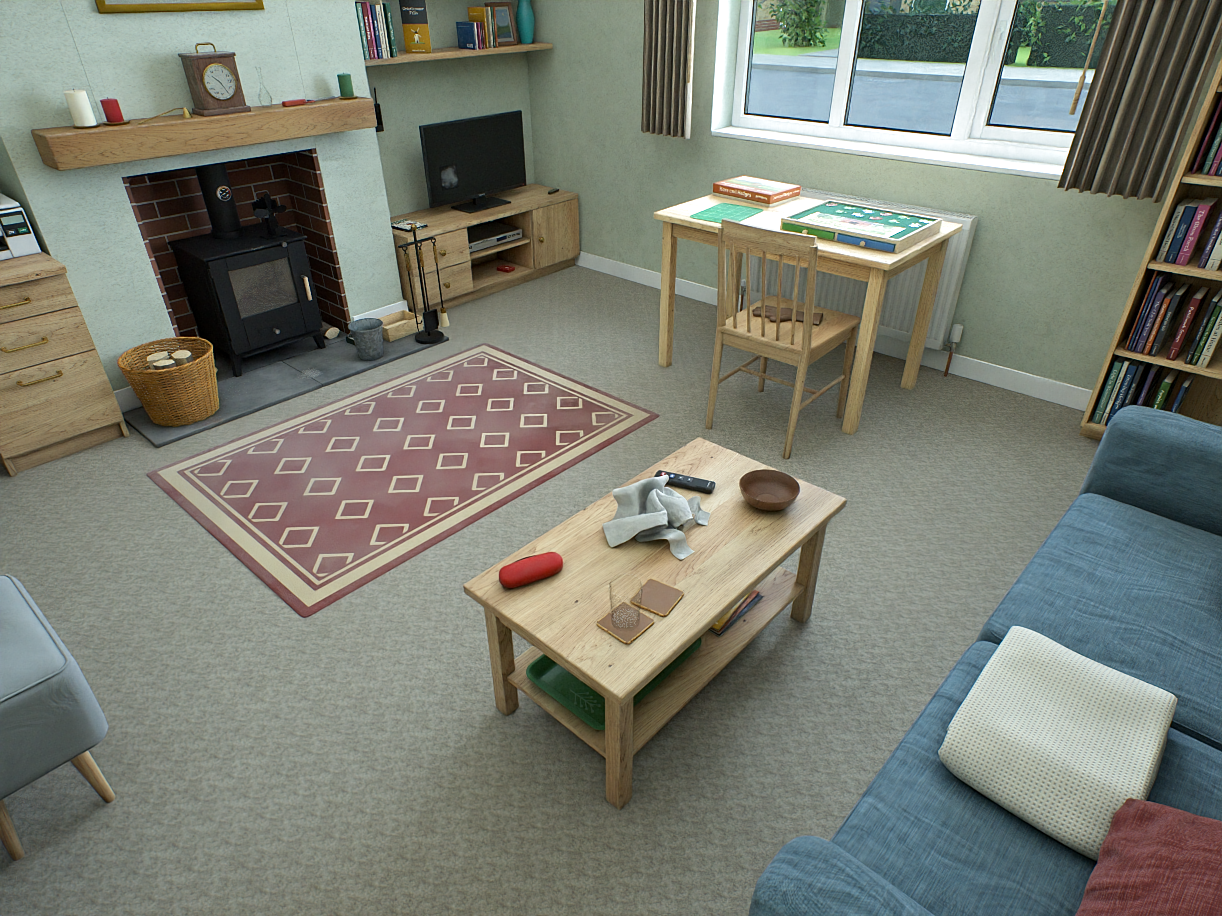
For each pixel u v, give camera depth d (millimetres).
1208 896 1021
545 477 2962
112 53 2950
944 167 3372
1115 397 3026
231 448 3169
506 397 3527
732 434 3235
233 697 2085
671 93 3890
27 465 3056
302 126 3379
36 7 2754
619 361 3857
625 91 4345
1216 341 2748
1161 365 2964
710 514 2034
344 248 3906
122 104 3026
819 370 3744
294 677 2140
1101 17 2594
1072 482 2909
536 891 1638
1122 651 1624
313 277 4127
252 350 3676
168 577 2504
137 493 2911
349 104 3496
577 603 1752
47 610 2383
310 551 2597
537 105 4838
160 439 3208
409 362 3871
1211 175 2613
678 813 1783
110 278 3202
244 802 1823
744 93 4076
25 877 1688
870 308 2934
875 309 2923
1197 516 2018
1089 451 3092
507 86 4708
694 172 4245
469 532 2684
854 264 2919
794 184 3873
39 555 2608
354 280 4010
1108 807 1242
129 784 1870
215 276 3424
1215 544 1928
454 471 3005
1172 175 2867
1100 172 2784
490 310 4460
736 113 4134
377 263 4073
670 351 3765
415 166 4440
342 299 4005
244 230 3727
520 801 1813
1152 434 2022
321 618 2334
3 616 1701
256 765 1906
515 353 3951
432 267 4243
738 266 3942
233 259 3455
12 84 2777
